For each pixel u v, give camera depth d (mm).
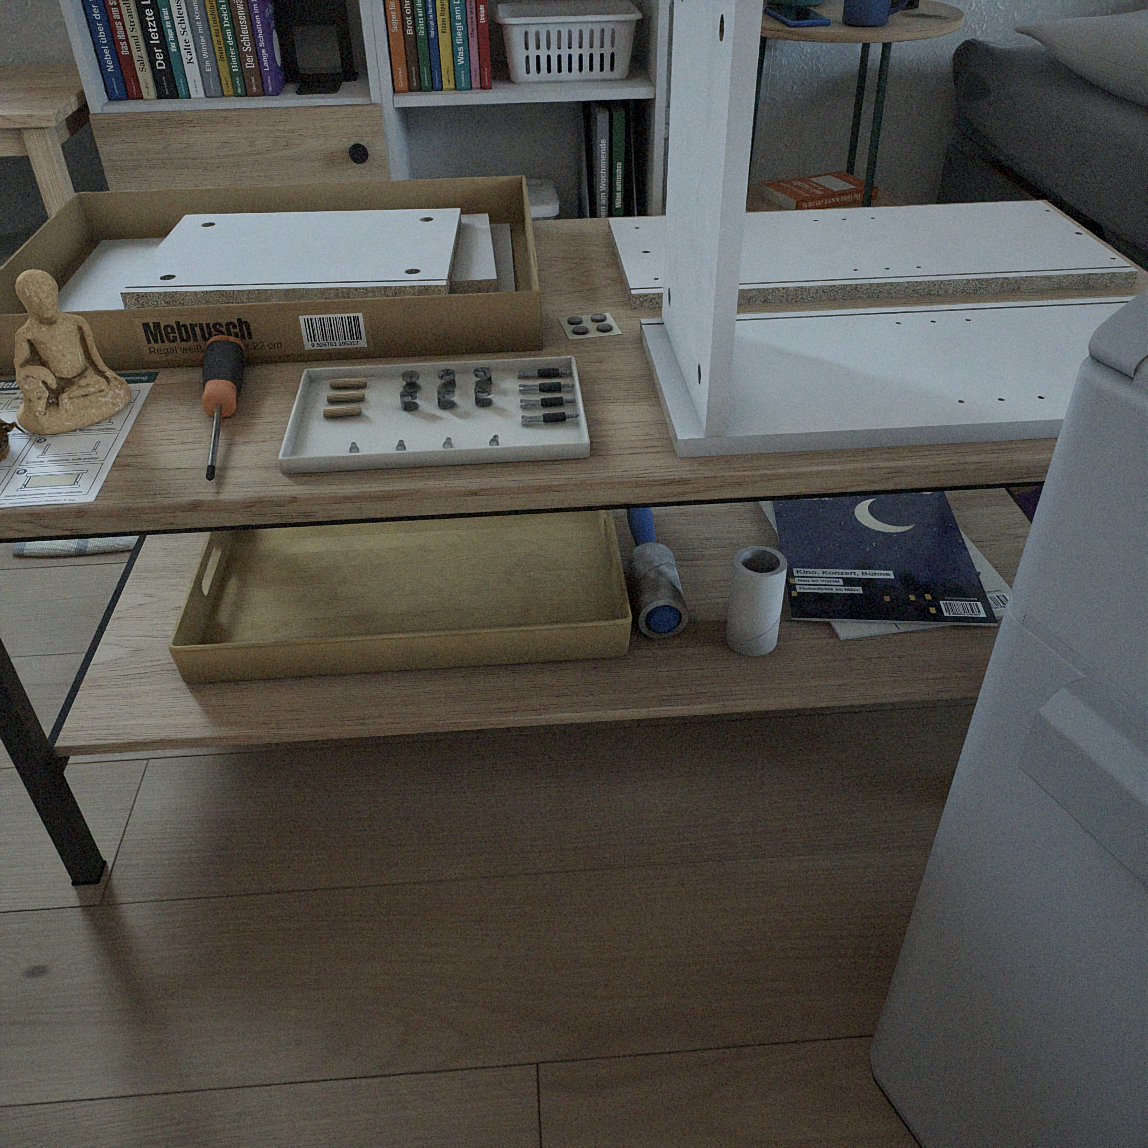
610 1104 848
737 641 1035
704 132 702
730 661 1032
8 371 901
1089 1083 598
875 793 1105
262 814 1096
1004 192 1913
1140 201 1479
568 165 2162
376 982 939
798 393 819
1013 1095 671
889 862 1034
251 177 1843
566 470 762
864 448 781
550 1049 886
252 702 997
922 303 997
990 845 625
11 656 1306
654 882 1020
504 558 1167
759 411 796
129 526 746
